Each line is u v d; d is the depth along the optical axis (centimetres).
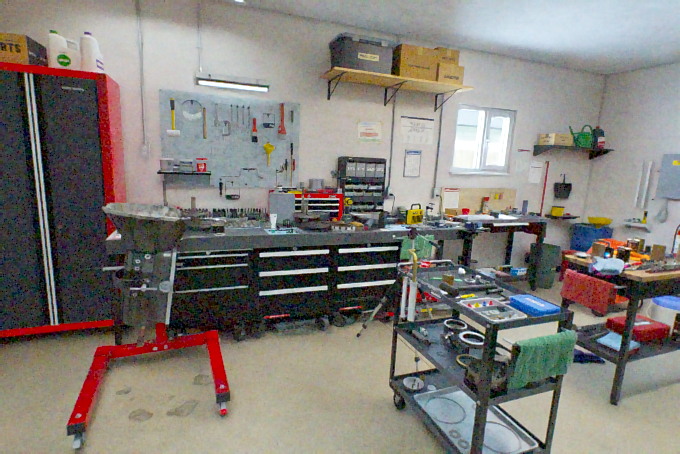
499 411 189.8
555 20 319.1
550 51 402.6
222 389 203.8
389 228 324.9
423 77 347.0
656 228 439.6
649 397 240.2
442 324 220.4
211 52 315.6
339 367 258.9
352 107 370.3
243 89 324.1
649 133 444.1
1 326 259.0
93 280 274.4
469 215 402.1
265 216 345.1
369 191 383.4
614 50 389.9
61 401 211.2
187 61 310.4
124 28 290.4
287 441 188.9
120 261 283.1
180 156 320.2
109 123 259.8
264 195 354.7
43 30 272.9
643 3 280.1
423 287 181.4
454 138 421.1
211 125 324.5
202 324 273.5
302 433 194.9
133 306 201.9
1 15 263.1
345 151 376.3
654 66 437.6
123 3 287.2
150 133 310.3
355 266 309.4
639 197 455.9
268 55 332.6
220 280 272.8
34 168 248.7
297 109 349.0
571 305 399.2
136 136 307.1
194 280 266.1
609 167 488.4
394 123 388.4
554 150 480.4
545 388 157.2
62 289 268.3
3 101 236.8
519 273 441.8
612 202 485.9
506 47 395.9
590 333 263.0
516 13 308.4
